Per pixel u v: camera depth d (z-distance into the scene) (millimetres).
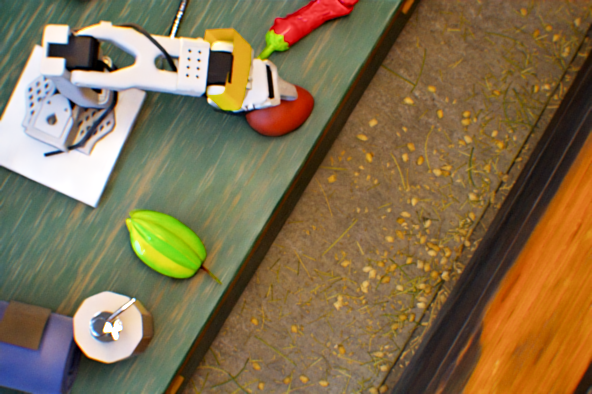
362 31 1558
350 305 2077
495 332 1396
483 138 2106
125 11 1555
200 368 2063
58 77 1288
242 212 1535
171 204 1534
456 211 2094
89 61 1282
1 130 1522
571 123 1805
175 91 1311
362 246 2086
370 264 2083
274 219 1708
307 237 2085
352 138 2102
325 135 1717
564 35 2124
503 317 1403
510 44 2121
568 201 1430
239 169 1540
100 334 1315
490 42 2121
